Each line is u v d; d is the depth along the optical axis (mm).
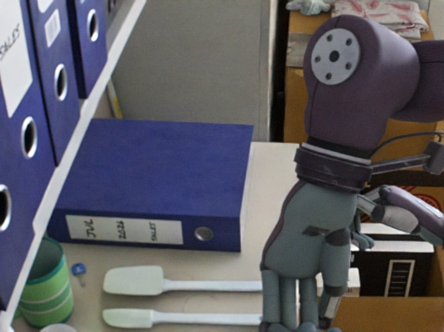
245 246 1102
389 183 2203
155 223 1038
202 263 1059
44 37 480
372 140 564
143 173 1111
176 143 1199
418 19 2163
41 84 487
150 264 1042
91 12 602
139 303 976
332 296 612
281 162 1289
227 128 1262
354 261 2073
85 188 1056
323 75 550
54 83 512
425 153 616
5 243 411
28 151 513
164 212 1032
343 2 2166
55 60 510
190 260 1061
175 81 1750
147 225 1040
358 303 1890
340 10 2135
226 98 1798
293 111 1997
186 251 1075
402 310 1914
